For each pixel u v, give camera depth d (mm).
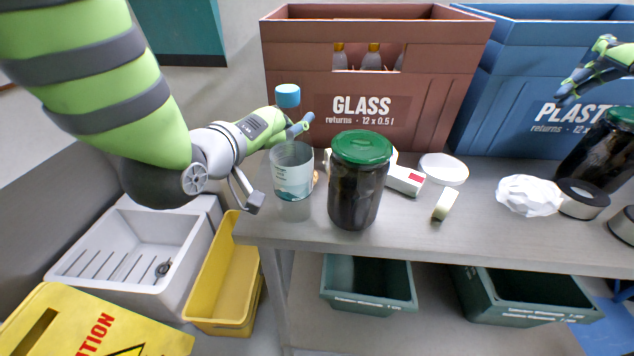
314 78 473
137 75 163
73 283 892
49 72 134
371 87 475
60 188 978
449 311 900
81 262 1029
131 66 157
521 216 418
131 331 773
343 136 345
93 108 153
